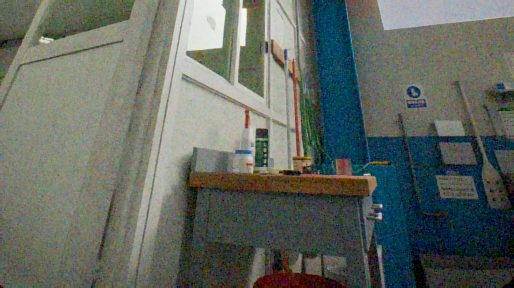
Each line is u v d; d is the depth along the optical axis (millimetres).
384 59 3562
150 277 792
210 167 1091
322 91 3318
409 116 3162
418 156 2953
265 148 1416
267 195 917
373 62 3587
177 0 1144
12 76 1394
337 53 3489
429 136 3009
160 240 852
